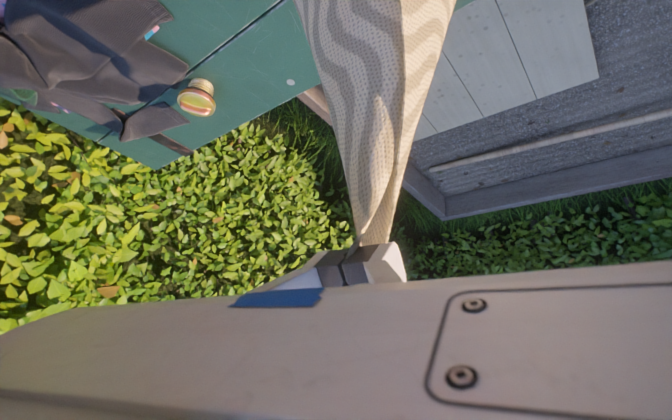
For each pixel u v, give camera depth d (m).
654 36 1.030
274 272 1.417
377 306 0.070
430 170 1.710
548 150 1.537
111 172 0.982
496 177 1.759
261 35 0.464
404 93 0.141
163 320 0.094
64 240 0.885
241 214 1.294
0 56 0.464
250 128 1.440
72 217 0.905
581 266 1.712
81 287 0.889
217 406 0.056
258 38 0.468
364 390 0.050
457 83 1.210
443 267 2.338
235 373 0.063
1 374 0.092
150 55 0.485
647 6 0.956
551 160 1.598
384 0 0.156
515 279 0.065
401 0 0.142
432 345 0.055
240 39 0.472
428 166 1.722
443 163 1.689
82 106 0.618
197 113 0.532
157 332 0.088
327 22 0.172
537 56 1.089
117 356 0.082
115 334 0.095
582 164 1.606
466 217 2.011
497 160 1.632
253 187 1.363
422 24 0.153
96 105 0.614
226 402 0.056
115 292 0.903
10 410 0.078
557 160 1.595
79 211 0.934
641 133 1.395
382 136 0.141
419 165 1.721
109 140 0.714
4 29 0.466
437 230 2.408
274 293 0.090
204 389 0.061
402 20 0.141
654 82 1.174
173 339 0.082
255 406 0.054
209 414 0.056
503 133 1.462
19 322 0.783
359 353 0.058
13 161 0.879
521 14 0.975
